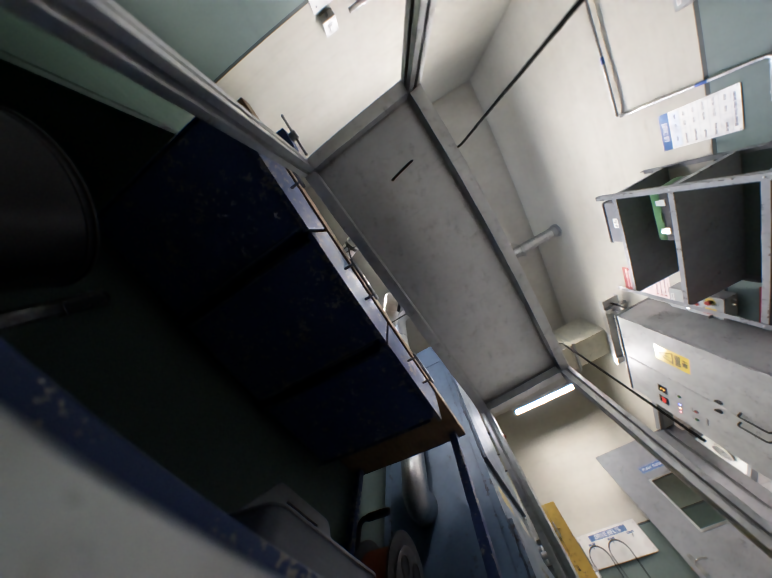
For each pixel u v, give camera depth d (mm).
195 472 571
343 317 659
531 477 3331
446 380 1724
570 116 1811
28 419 97
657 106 1263
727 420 1485
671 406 1940
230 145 513
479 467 1048
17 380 99
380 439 825
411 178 602
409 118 555
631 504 2523
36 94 357
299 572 165
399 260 676
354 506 930
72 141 455
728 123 1038
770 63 826
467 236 652
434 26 1536
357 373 724
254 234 582
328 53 1278
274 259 741
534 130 2252
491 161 3039
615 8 1187
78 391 458
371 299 783
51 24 122
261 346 693
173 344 690
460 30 1729
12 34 329
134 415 522
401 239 656
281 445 850
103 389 496
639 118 1379
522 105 2209
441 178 602
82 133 454
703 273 1263
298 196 629
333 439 826
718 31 920
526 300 678
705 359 1435
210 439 646
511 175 3065
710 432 1668
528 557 719
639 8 1103
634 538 2289
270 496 413
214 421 683
